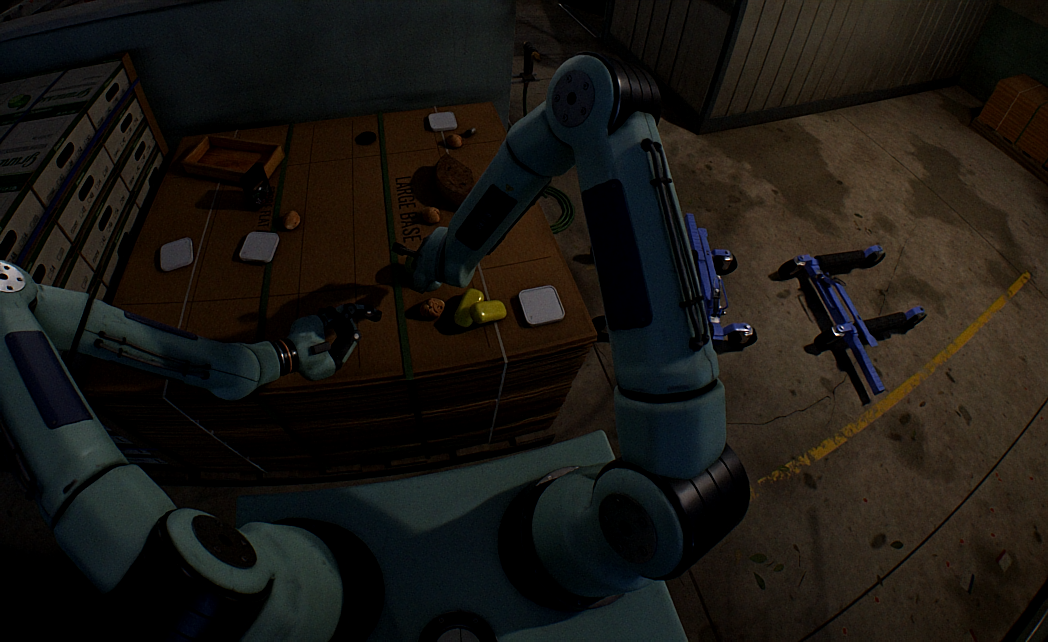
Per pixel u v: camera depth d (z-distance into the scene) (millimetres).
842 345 1458
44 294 409
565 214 2196
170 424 840
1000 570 597
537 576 335
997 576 588
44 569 773
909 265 1730
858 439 1124
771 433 1228
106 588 200
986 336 1296
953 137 2650
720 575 880
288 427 874
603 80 402
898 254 1801
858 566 781
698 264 1804
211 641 196
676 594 860
